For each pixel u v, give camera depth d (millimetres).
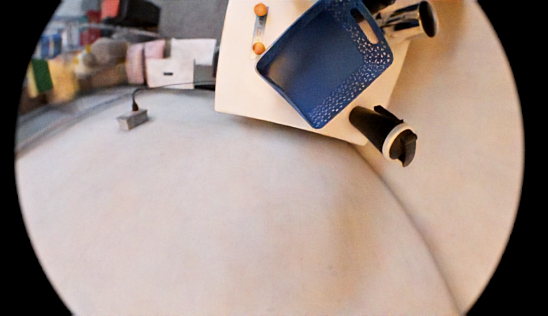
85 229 58
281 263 135
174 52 679
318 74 295
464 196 89
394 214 235
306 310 83
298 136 514
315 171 334
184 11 636
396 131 180
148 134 294
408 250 142
